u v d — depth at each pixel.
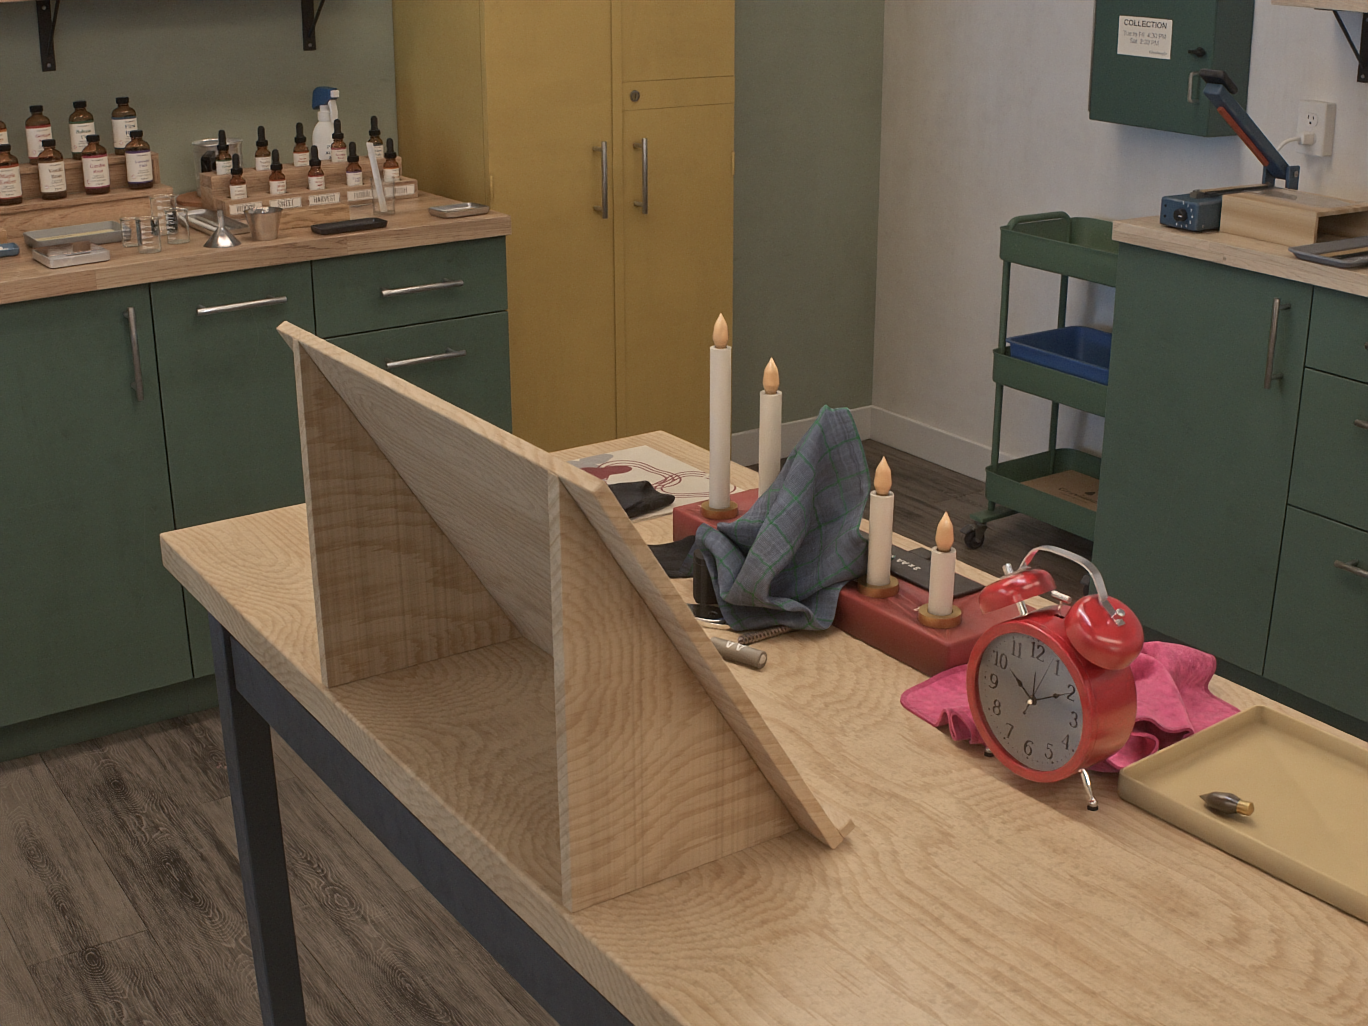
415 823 1.241
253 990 2.255
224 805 2.744
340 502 1.211
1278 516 2.873
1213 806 1.060
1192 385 2.979
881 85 4.353
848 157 4.362
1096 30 3.531
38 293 2.586
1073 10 3.742
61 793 2.771
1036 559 3.814
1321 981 0.888
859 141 4.367
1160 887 0.985
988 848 1.032
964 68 4.084
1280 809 1.065
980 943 0.934
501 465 0.950
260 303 2.793
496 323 3.125
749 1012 0.875
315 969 2.306
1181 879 0.993
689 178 3.560
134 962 2.310
